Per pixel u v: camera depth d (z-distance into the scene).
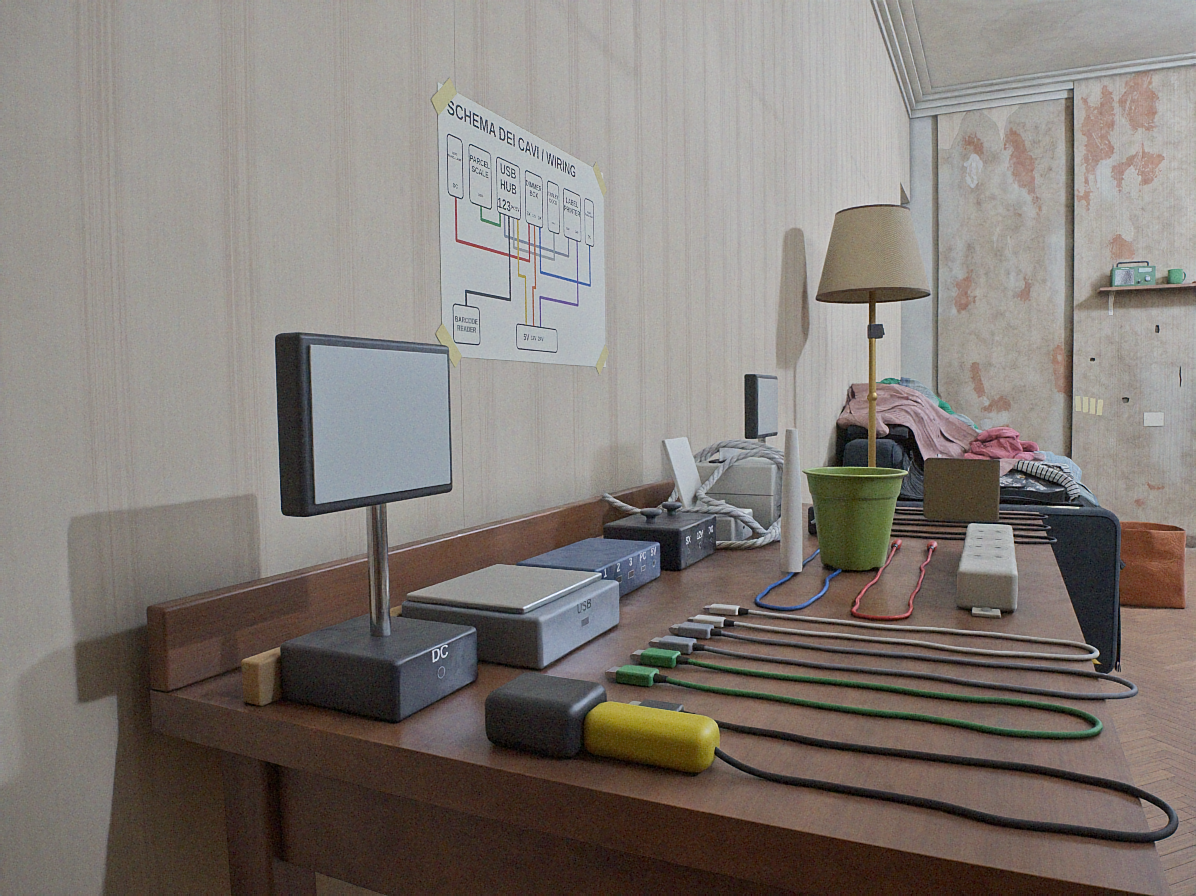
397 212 0.842
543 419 1.120
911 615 0.741
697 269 1.677
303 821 0.568
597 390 1.269
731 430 1.903
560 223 1.153
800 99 2.524
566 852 0.476
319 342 0.493
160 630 0.557
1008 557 0.795
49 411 0.530
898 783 0.416
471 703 0.540
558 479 1.161
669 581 0.901
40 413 0.525
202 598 0.586
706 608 0.765
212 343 0.644
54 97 0.526
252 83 0.672
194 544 0.632
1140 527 3.842
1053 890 0.327
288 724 0.509
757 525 1.110
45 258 0.525
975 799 0.396
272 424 0.701
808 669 0.598
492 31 0.992
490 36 0.988
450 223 0.923
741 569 0.958
